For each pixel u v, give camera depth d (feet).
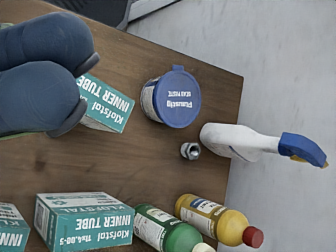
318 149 1.816
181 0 3.957
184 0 3.912
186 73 2.023
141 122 2.136
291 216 2.327
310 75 2.387
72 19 0.222
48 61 0.206
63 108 0.199
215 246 2.611
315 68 2.364
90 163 1.945
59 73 0.199
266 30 2.797
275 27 2.723
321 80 2.310
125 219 1.639
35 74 0.191
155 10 4.395
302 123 2.376
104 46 1.953
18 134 0.218
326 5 2.375
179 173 2.348
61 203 1.632
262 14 2.864
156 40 4.300
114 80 2.005
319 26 2.393
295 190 2.335
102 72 1.955
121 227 1.628
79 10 3.784
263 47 2.793
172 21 4.055
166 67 2.227
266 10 2.834
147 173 2.188
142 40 2.104
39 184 1.779
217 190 2.586
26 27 0.225
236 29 3.100
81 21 0.228
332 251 2.060
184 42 3.768
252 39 2.912
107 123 1.550
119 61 2.017
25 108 0.191
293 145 1.784
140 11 4.723
